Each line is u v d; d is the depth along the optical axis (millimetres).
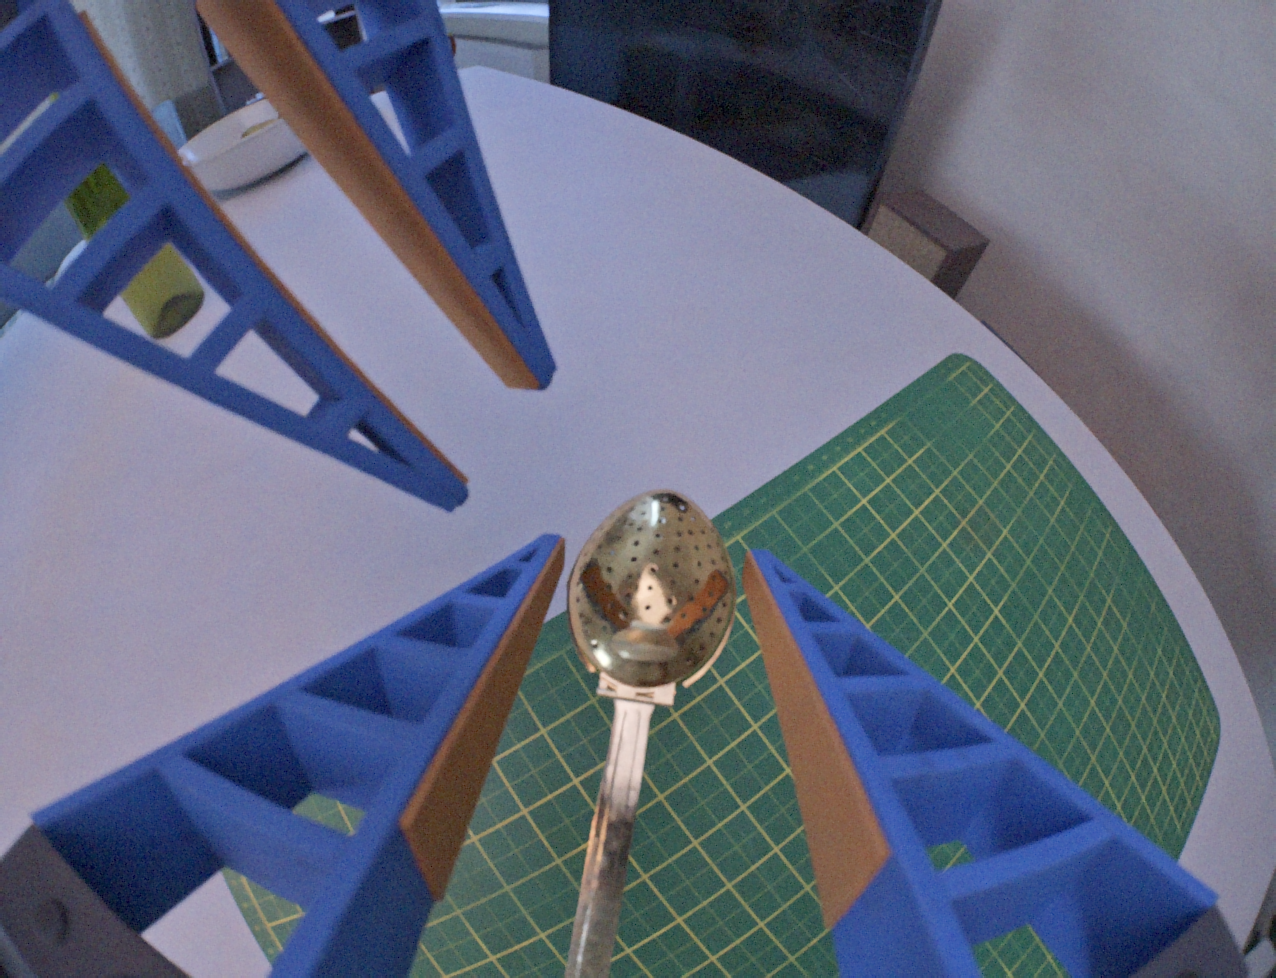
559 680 197
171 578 202
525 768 177
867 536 239
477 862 155
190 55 1045
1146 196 367
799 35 501
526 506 241
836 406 286
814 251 378
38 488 217
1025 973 107
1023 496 258
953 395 298
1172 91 208
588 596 101
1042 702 190
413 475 54
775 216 405
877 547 236
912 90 450
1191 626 209
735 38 582
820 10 445
